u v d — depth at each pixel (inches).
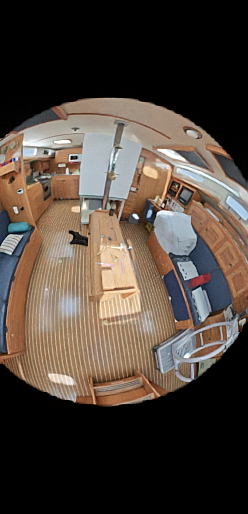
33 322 31.54
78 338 33.00
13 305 25.99
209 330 23.25
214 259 36.02
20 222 43.24
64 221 84.68
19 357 13.61
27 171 48.10
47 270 52.44
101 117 11.42
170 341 29.79
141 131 18.63
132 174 47.43
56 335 31.22
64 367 20.00
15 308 26.73
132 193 75.35
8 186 26.30
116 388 10.97
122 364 25.65
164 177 64.07
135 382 13.18
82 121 13.86
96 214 47.10
